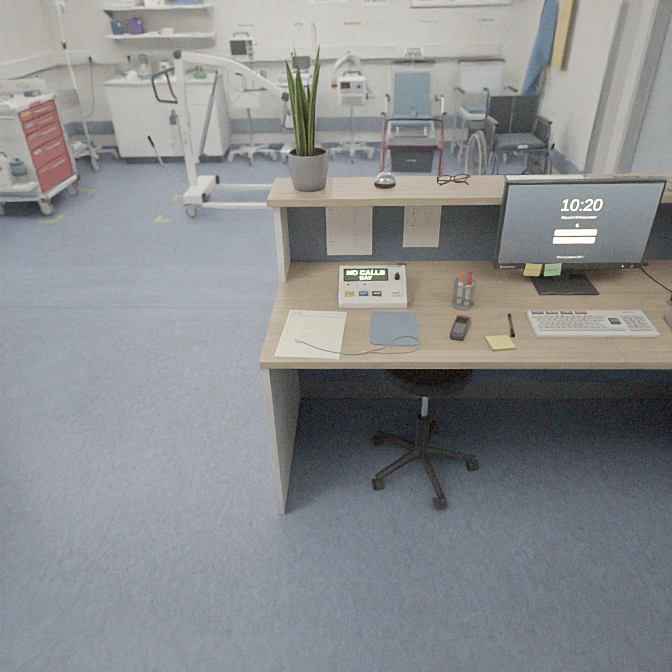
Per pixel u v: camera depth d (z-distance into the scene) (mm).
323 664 1691
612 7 4077
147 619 1824
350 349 1806
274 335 1888
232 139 6859
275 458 2012
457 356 1759
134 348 3199
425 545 2039
